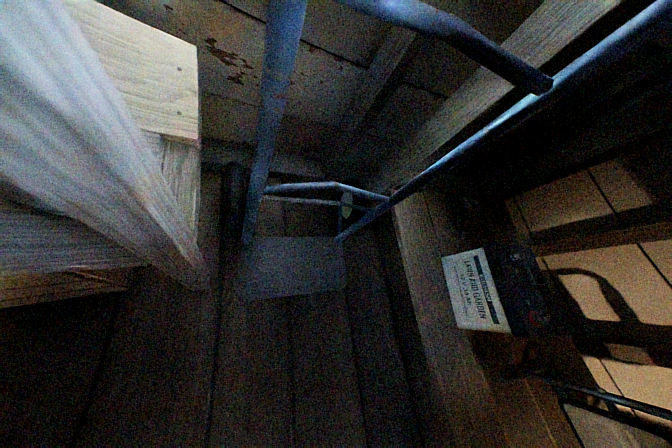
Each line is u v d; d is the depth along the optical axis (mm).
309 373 616
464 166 1067
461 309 590
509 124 303
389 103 651
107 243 257
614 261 776
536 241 924
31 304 479
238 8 432
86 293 474
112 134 106
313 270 709
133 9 426
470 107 452
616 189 776
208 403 520
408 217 666
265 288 632
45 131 90
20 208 245
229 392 538
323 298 700
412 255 621
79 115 88
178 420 497
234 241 647
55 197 129
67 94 83
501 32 538
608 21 332
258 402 554
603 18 327
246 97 577
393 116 699
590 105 764
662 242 717
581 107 778
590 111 782
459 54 560
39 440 441
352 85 582
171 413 496
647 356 684
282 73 192
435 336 561
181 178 325
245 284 615
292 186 411
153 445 477
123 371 489
